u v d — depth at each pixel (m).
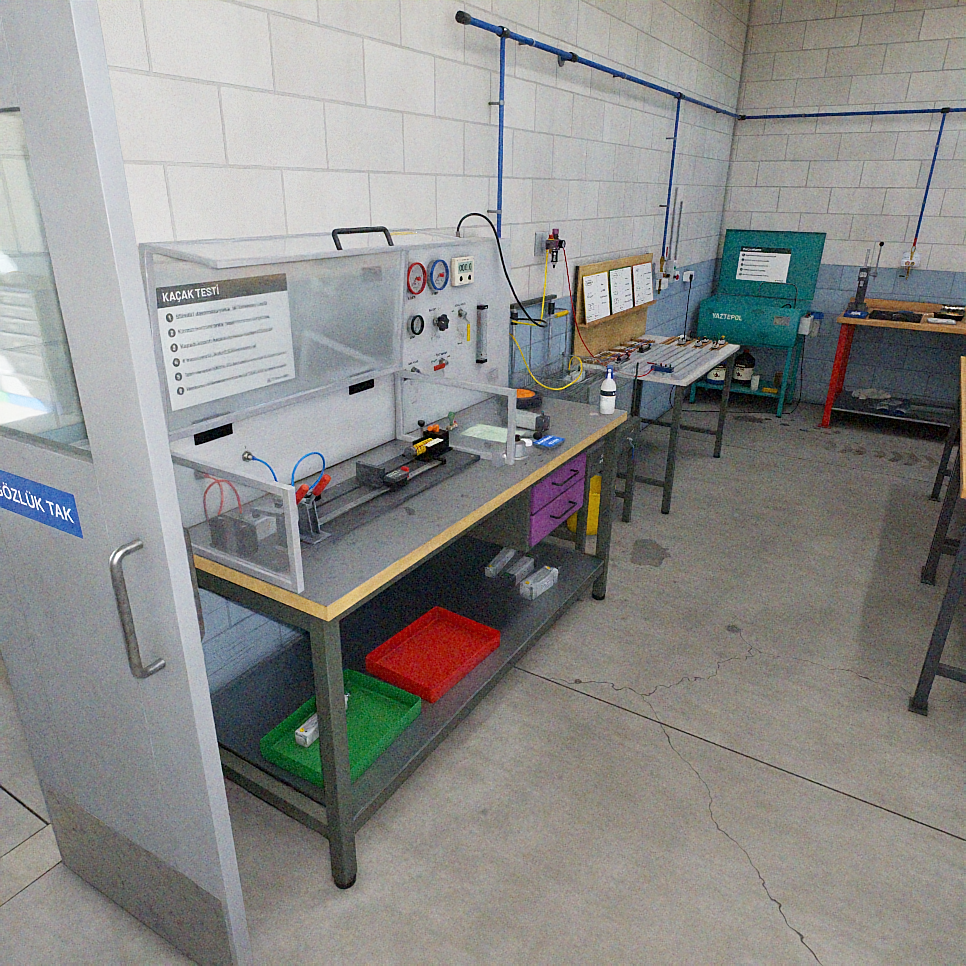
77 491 1.290
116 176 1.008
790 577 3.512
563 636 3.023
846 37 5.470
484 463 2.388
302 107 2.155
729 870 1.989
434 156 2.738
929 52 5.242
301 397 2.103
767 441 5.433
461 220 2.804
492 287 2.957
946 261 5.583
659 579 3.478
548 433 2.691
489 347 3.038
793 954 1.772
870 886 1.949
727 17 5.320
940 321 5.218
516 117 3.168
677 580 3.471
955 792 2.260
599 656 2.897
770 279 6.209
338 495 2.087
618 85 3.981
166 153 1.820
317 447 2.264
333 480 2.233
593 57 3.663
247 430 2.006
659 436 5.511
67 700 1.604
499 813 2.161
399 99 2.507
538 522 2.572
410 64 2.517
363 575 1.688
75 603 1.434
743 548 3.793
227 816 1.478
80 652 1.494
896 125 5.479
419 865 1.992
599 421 2.840
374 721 2.215
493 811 2.168
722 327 6.012
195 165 1.896
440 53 2.642
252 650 2.460
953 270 5.577
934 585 3.454
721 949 1.781
